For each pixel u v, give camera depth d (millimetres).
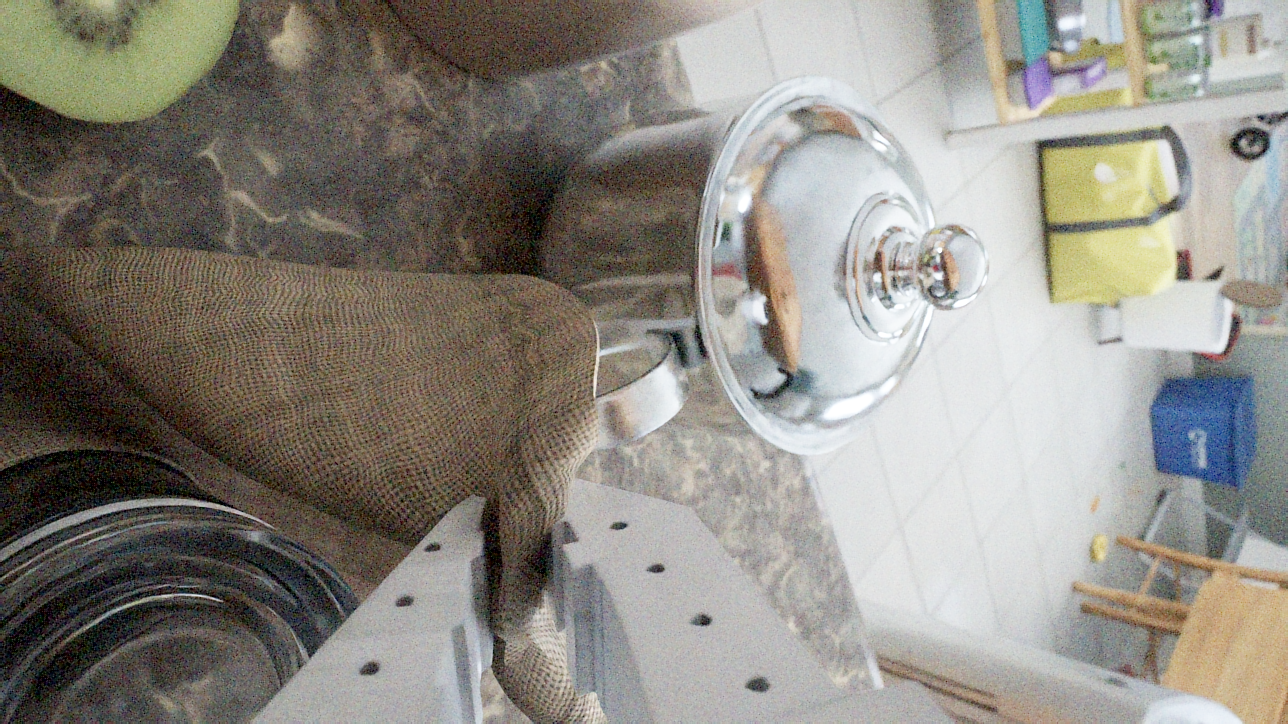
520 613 101
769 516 319
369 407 120
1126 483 3413
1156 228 2478
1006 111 2077
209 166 177
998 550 2604
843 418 196
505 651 102
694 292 174
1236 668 2447
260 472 119
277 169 186
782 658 75
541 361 110
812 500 338
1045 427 2789
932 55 2119
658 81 263
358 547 203
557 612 104
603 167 203
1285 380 3440
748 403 186
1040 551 2836
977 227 2355
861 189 181
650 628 80
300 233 191
